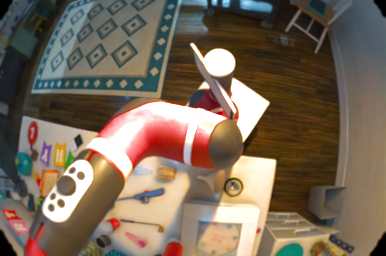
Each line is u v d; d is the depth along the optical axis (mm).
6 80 1801
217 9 1851
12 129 2063
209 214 699
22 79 2211
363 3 673
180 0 1938
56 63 2065
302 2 1260
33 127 1055
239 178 831
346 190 1075
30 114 2006
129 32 1941
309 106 1548
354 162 1141
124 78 1832
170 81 1760
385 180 623
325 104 1526
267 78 1645
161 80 1770
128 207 871
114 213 874
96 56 1949
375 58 804
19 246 400
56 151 979
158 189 847
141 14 1973
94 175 237
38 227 149
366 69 984
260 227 774
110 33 1986
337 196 1184
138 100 362
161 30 1881
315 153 1468
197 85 1718
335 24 1426
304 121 1533
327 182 1399
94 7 2163
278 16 1749
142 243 823
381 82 770
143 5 2002
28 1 1652
